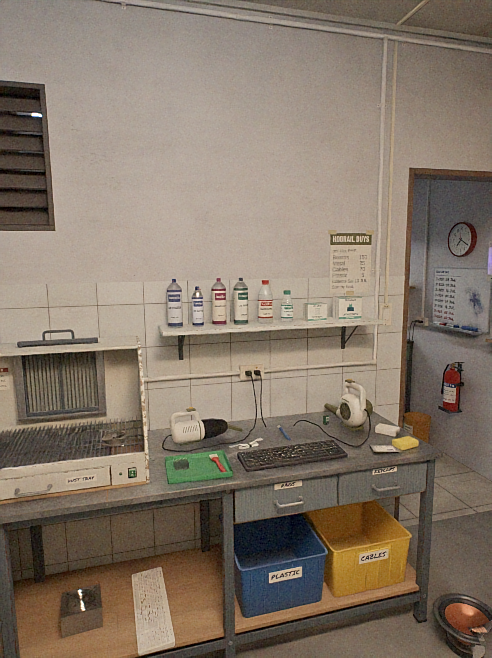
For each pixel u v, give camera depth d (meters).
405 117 2.220
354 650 1.824
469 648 1.782
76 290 1.922
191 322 2.076
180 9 1.859
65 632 1.699
